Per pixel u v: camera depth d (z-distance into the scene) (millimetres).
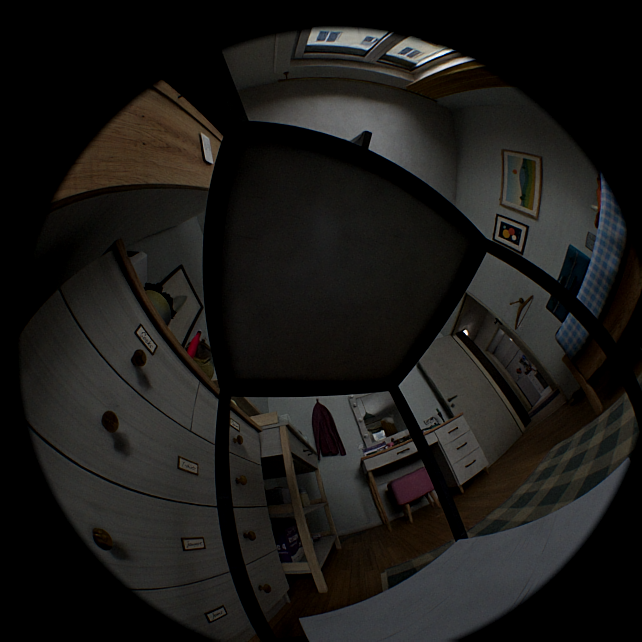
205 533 191
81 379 80
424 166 1247
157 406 255
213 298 236
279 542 481
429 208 235
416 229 263
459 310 2371
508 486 545
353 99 608
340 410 2253
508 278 1352
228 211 179
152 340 281
